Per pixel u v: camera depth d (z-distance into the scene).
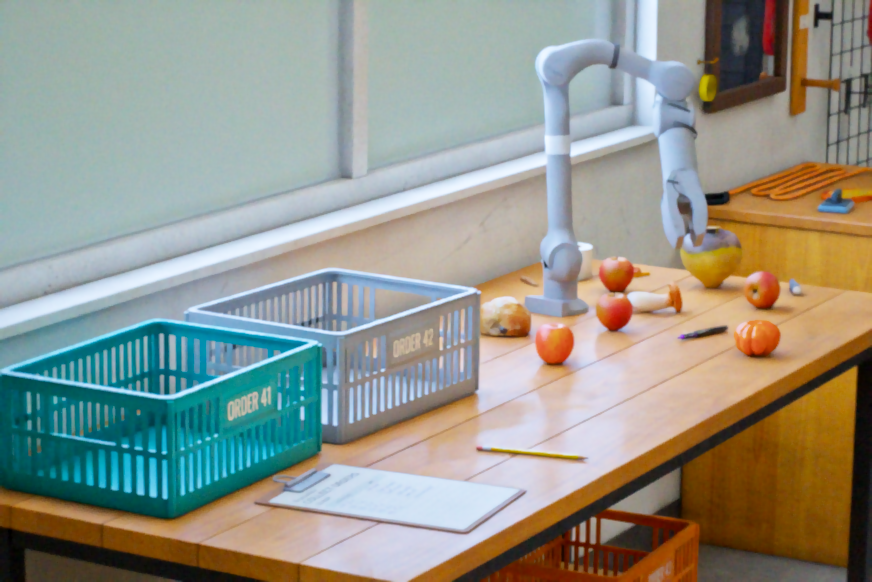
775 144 6.464
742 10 6.159
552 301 4.858
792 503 6.028
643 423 4.119
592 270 5.273
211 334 3.988
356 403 3.997
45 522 3.621
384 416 4.067
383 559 3.434
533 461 3.900
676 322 4.820
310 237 4.552
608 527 5.848
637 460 3.934
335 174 4.831
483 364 4.488
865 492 5.040
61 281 4.075
